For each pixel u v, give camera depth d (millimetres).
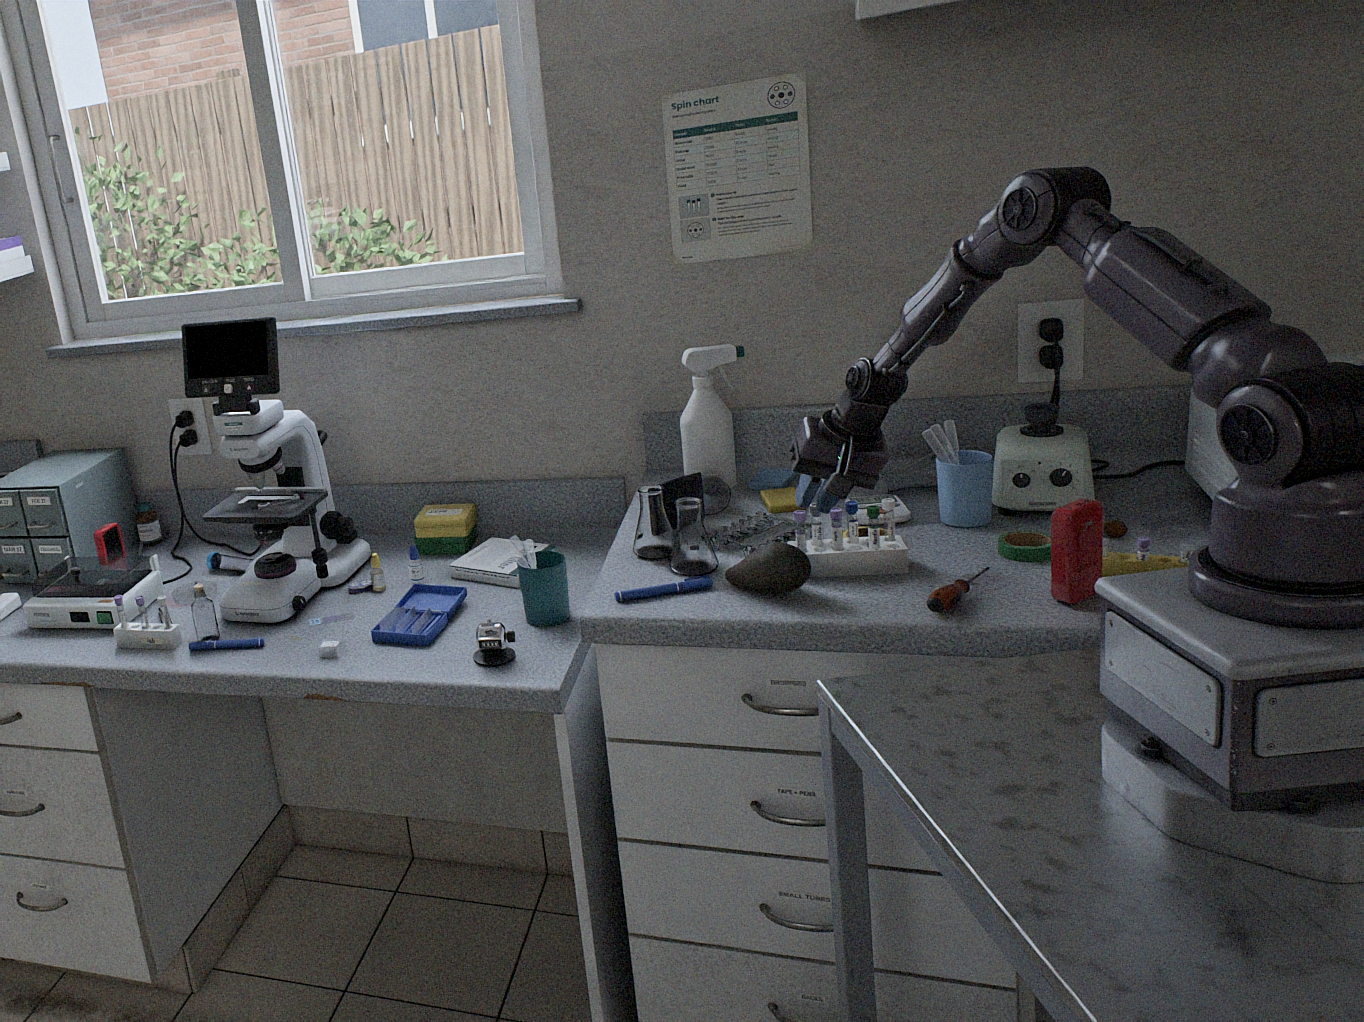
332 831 2723
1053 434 1705
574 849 1788
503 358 2223
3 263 2472
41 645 2147
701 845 1691
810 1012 1703
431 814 2572
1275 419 892
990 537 1646
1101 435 1859
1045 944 881
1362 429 877
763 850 1655
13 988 2466
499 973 2270
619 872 2025
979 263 1200
